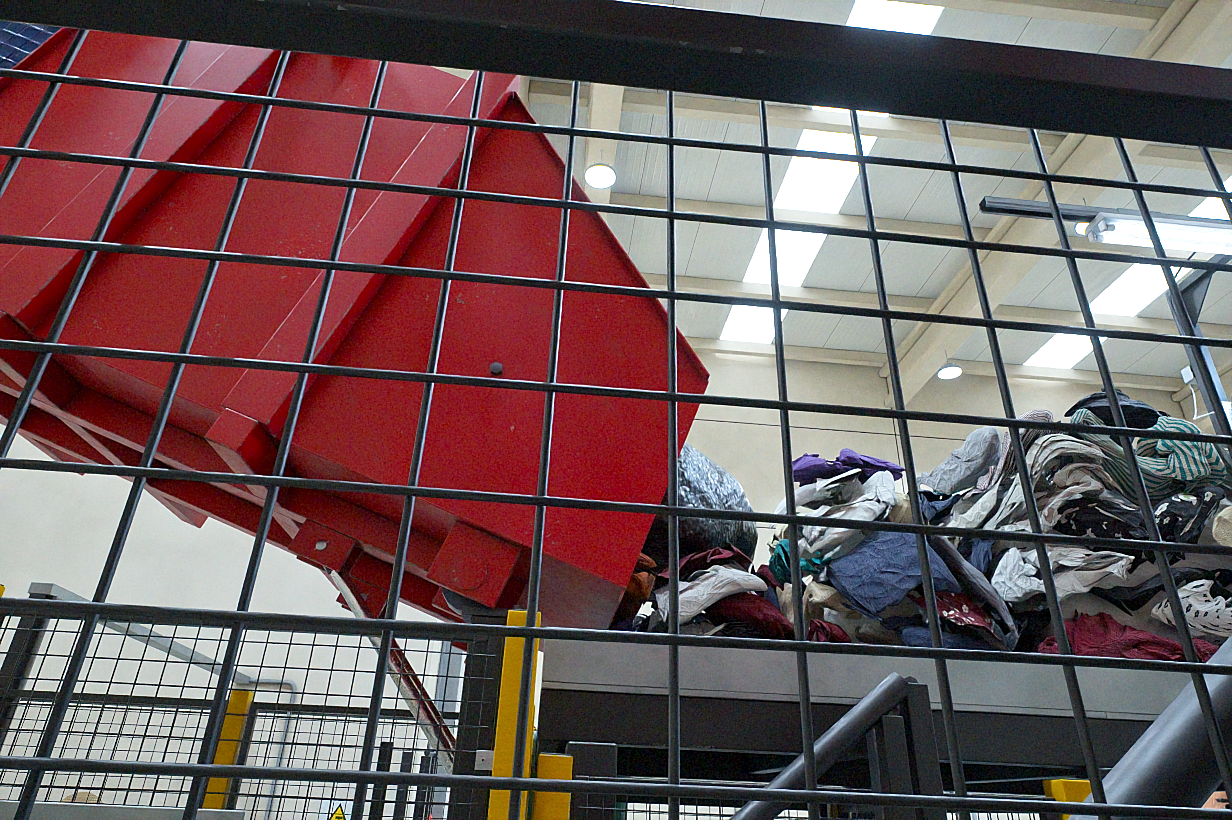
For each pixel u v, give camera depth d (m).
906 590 1.617
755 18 0.311
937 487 2.148
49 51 2.173
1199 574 1.687
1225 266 0.304
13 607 0.206
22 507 5.085
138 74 2.164
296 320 1.769
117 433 1.949
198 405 1.724
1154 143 10.056
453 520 1.696
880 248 12.093
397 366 1.812
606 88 8.406
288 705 2.611
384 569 2.372
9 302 1.722
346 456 1.697
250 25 0.300
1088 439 1.826
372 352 1.823
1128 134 0.330
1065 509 1.768
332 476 1.784
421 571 1.886
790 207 11.426
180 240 1.919
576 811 1.314
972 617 1.671
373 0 0.294
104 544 5.024
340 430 1.724
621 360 1.877
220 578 4.993
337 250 0.272
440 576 1.619
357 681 4.784
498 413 1.780
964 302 12.157
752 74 0.311
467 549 1.651
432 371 0.253
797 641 0.221
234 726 2.550
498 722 1.310
